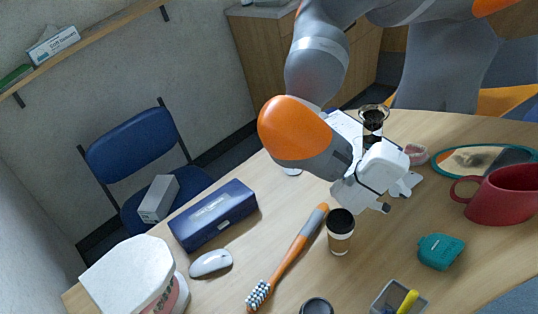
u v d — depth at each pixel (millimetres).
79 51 1496
